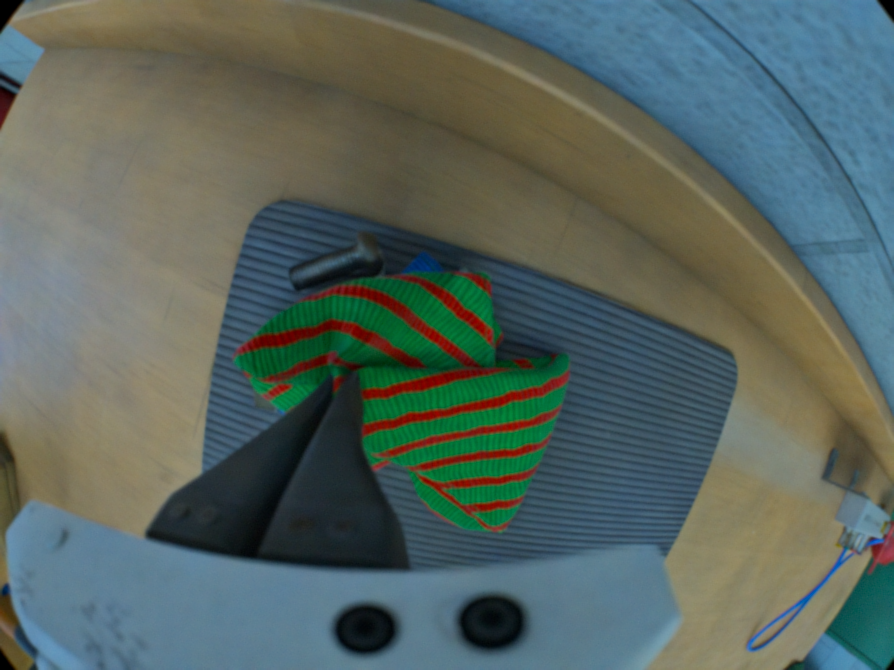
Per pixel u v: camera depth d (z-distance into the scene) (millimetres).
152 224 158
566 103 114
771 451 227
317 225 167
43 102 124
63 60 121
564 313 186
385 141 171
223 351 166
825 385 210
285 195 168
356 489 67
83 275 152
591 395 192
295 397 146
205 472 70
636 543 208
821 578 294
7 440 144
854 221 85
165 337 165
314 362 139
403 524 185
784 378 221
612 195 164
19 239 136
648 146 117
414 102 156
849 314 138
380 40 113
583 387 191
